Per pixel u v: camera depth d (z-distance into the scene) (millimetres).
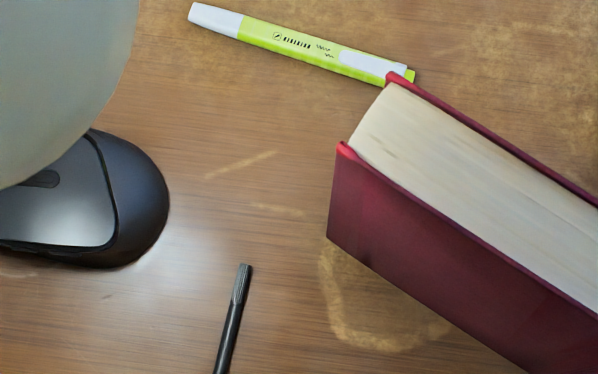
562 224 480
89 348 691
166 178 708
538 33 723
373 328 692
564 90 717
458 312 645
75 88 362
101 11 359
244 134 713
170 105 717
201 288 696
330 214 626
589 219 480
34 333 692
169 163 710
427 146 486
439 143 486
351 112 715
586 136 712
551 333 545
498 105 715
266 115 715
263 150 711
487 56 721
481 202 482
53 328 693
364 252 659
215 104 717
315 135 713
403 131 487
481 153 486
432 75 719
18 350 691
